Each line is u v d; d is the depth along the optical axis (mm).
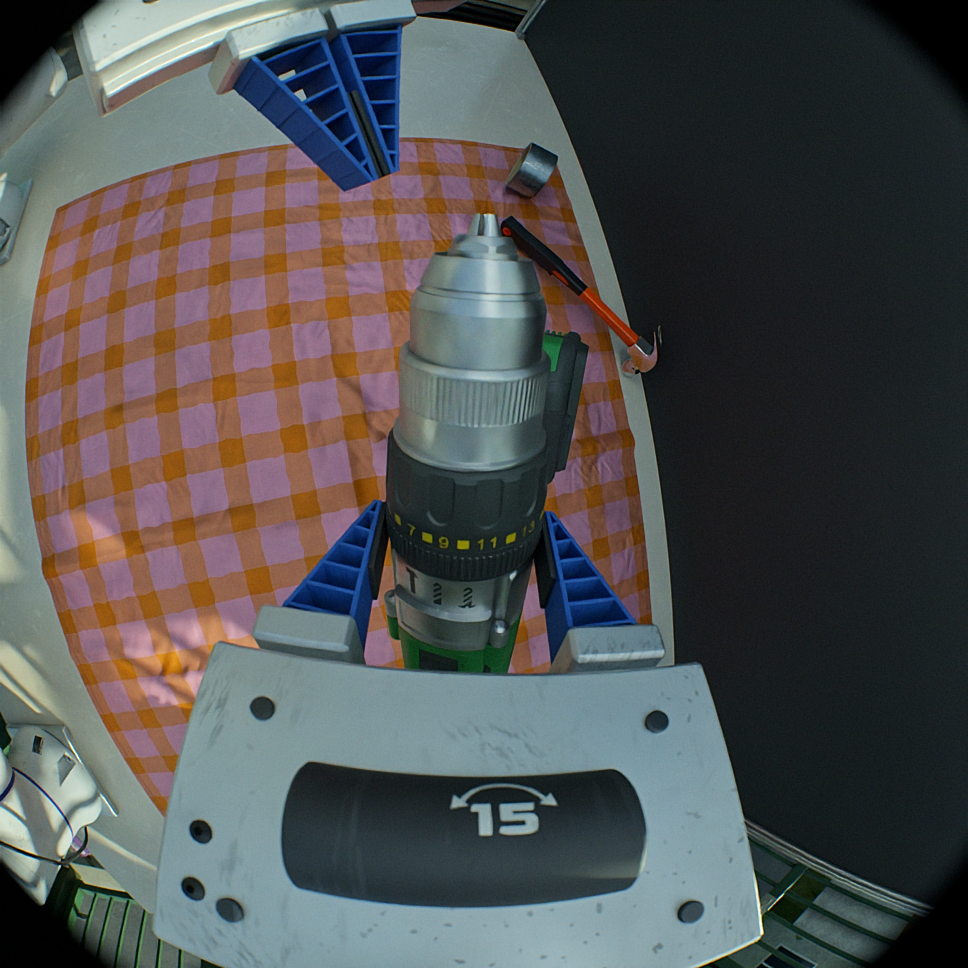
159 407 419
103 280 371
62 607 350
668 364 632
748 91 302
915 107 112
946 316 209
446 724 83
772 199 363
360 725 80
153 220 394
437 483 118
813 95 225
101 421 383
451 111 567
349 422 520
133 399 406
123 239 376
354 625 107
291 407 492
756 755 532
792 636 477
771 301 426
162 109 358
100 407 385
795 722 461
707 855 56
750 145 350
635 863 51
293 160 472
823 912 441
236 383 463
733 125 355
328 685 86
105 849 297
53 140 251
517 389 108
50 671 327
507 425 112
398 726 81
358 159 96
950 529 246
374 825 53
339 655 101
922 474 279
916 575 291
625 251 645
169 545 425
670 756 78
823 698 416
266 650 91
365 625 128
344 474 515
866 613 360
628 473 684
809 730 433
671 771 75
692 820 64
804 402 421
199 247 430
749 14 207
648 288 625
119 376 396
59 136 257
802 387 419
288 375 489
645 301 640
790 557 477
